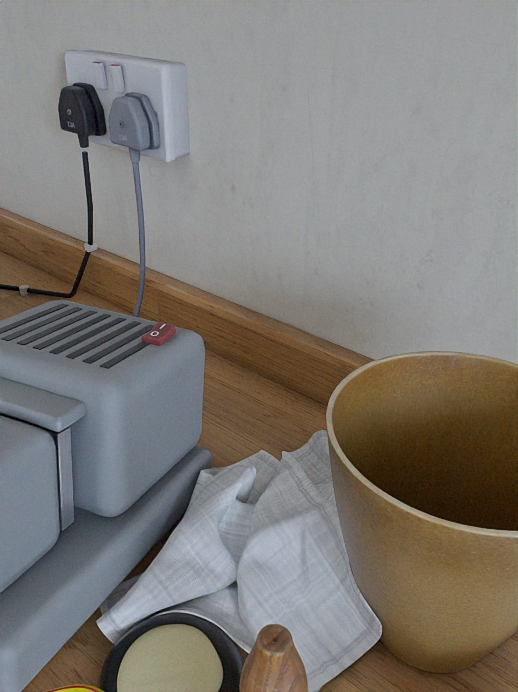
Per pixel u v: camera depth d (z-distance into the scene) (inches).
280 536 16.71
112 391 14.63
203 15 21.64
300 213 22.29
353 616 15.49
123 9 23.91
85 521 15.94
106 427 14.78
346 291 22.32
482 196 17.89
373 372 15.23
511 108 16.49
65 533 15.48
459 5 16.33
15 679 12.63
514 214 17.51
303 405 24.13
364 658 15.47
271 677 8.91
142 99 22.96
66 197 31.24
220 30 21.43
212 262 26.23
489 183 17.62
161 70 22.28
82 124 24.75
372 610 14.52
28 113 30.53
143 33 23.73
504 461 15.94
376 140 19.31
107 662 14.31
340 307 22.78
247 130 22.36
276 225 23.21
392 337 21.82
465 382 15.81
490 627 12.78
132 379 15.19
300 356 23.93
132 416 15.15
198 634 14.88
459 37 16.63
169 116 23.13
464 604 12.15
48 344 16.32
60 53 27.27
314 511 16.92
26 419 14.26
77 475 15.57
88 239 28.86
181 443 17.97
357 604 15.24
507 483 15.97
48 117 29.62
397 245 20.27
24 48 28.75
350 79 19.08
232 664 14.36
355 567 14.05
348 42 18.66
